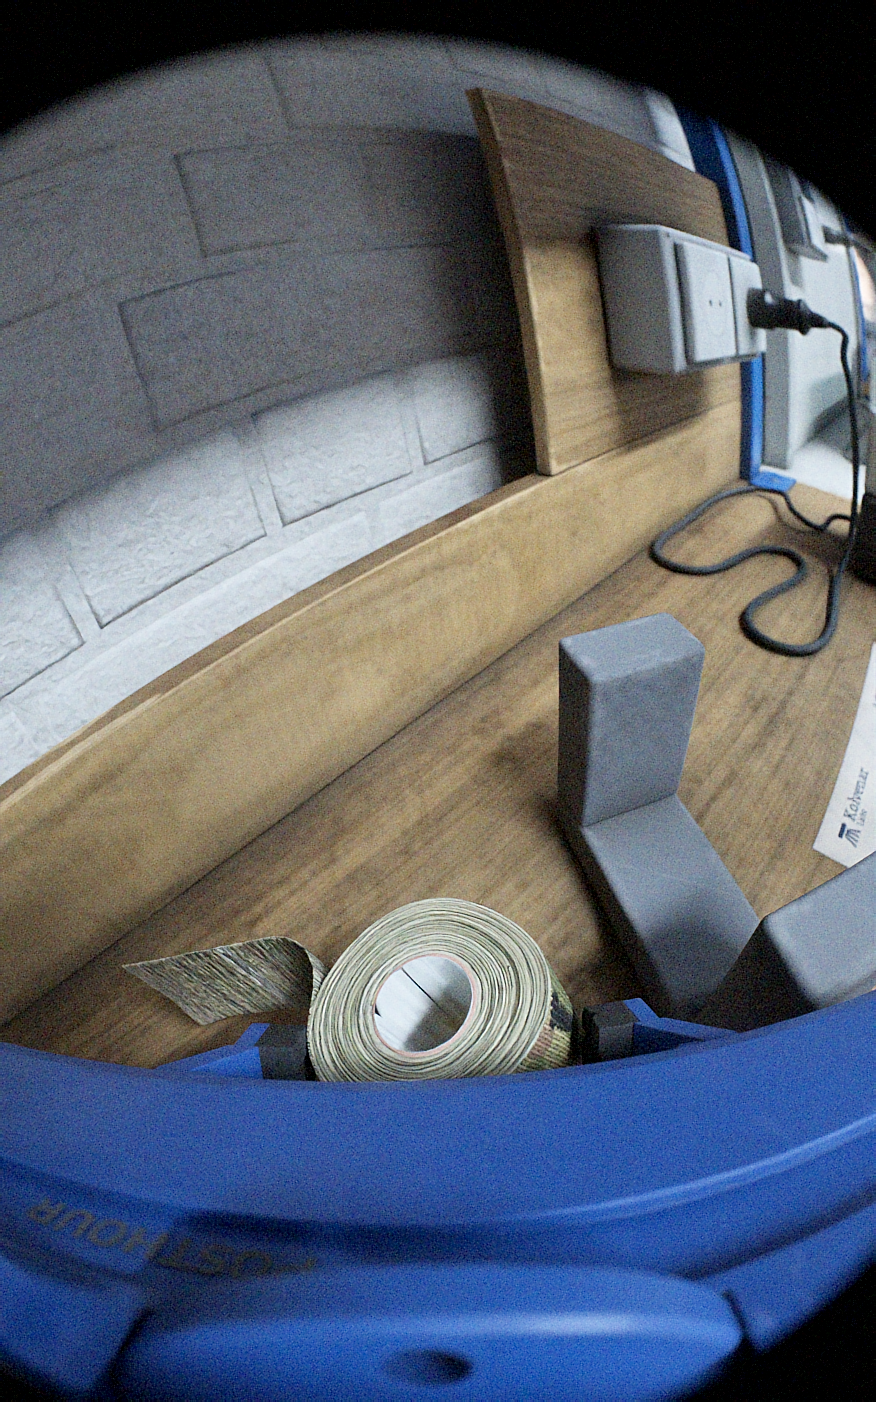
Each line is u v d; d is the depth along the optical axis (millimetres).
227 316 219
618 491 374
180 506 255
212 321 216
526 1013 111
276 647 254
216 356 227
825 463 631
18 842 209
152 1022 230
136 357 206
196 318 211
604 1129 62
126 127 129
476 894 248
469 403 333
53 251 153
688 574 398
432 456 336
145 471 236
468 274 285
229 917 265
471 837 271
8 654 231
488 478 375
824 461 638
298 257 223
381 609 283
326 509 311
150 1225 50
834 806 227
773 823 233
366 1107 77
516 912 237
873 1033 60
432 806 290
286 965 172
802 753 256
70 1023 234
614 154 217
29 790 204
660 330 262
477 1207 51
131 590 259
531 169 198
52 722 259
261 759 276
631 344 284
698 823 245
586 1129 63
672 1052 79
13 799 202
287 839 294
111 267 174
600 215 241
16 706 246
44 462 204
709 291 244
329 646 272
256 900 270
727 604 362
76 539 230
